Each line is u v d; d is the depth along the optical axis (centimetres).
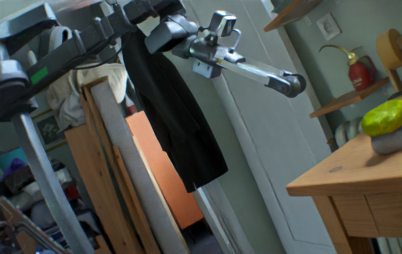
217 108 185.4
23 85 60.7
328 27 106.6
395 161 44.9
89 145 244.8
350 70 97.6
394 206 46.3
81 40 63.7
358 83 96.0
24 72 60.8
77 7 183.4
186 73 184.2
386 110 49.2
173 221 303.7
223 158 173.1
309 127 121.2
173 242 230.3
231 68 62.5
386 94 96.6
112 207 240.5
